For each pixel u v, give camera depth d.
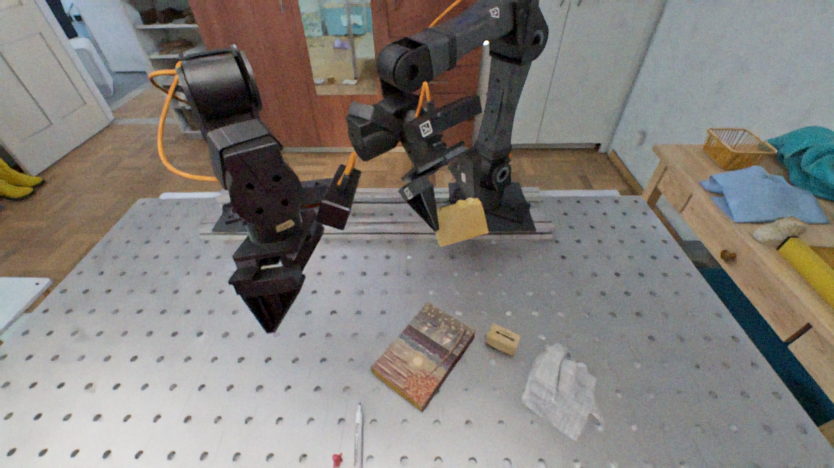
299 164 2.789
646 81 2.303
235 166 0.292
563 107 2.570
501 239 0.864
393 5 2.143
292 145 2.808
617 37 2.255
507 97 0.677
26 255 2.119
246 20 2.229
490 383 0.607
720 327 0.674
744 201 1.036
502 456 0.527
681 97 1.989
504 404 0.581
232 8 2.187
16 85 2.631
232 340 0.680
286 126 2.701
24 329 0.711
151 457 0.538
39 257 2.104
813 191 1.100
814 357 0.838
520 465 0.518
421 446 0.539
